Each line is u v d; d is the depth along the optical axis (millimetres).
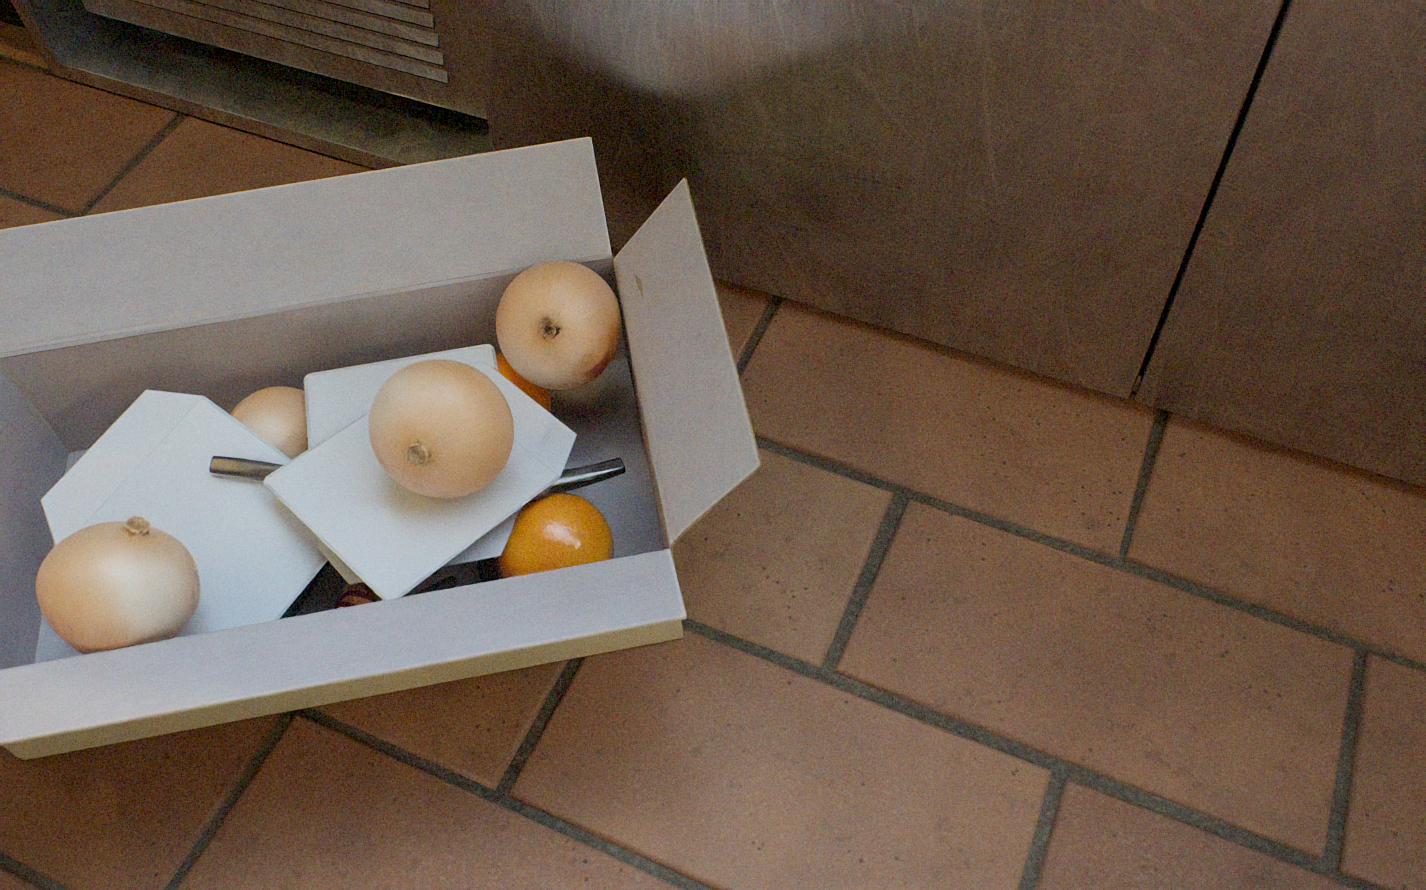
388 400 682
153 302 799
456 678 751
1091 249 754
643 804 702
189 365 828
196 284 801
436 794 712
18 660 755
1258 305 732
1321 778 690
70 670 642
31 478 812
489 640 609
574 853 687
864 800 697
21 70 1159
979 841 679
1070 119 690
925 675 742
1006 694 731
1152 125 671
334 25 984
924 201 783
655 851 686
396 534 715
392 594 688
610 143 867
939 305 849
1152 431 844
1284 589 762
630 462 843
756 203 850
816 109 763
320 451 752
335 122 1054
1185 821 684
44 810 719
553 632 607
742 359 902
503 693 749
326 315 814
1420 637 738
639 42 783
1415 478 783
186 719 732
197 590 688
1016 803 691
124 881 692
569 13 790
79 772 732
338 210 810
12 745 720
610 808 702
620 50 796
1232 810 682
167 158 1071
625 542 804
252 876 689
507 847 691
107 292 798
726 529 811
